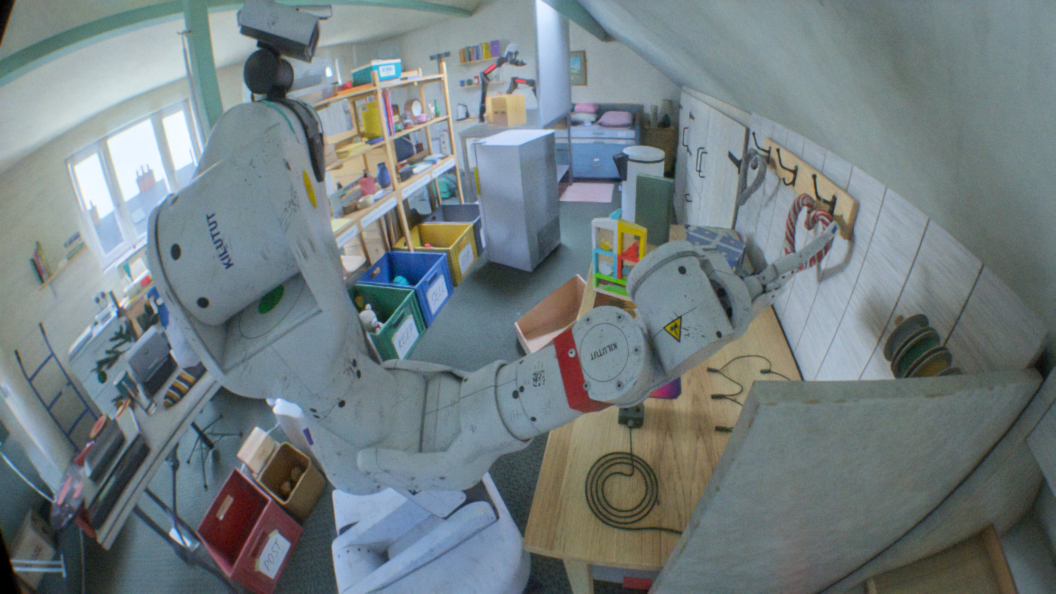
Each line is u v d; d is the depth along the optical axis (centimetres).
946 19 8.0
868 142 31.9
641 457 51.5
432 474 29.5
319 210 21.1
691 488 46.4
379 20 292.1
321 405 22.5
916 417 14.3
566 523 43.0
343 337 21.8
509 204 220.1
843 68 23.7
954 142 14.3
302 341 18.6
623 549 39.7
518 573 66.7
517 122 264.5
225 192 12.3
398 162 226.5
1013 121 7.2
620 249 79.1
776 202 82.2
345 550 60.9
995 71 6.7
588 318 29.8
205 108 70.6
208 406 120.9
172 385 49.0
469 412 30.6
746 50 46.3
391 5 240.1
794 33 26.8
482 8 385.5
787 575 31.9
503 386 31.0
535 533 41.7
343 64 352.0
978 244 18.5
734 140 118.7
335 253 22.8
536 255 243.1
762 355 68.2
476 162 215.8
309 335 18.9
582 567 51.4
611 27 239.0
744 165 91.1
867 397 14.3
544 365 30.2
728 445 19.1
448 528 66.4
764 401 15.2
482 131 259.4
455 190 394.2
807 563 29.1
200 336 12.5
